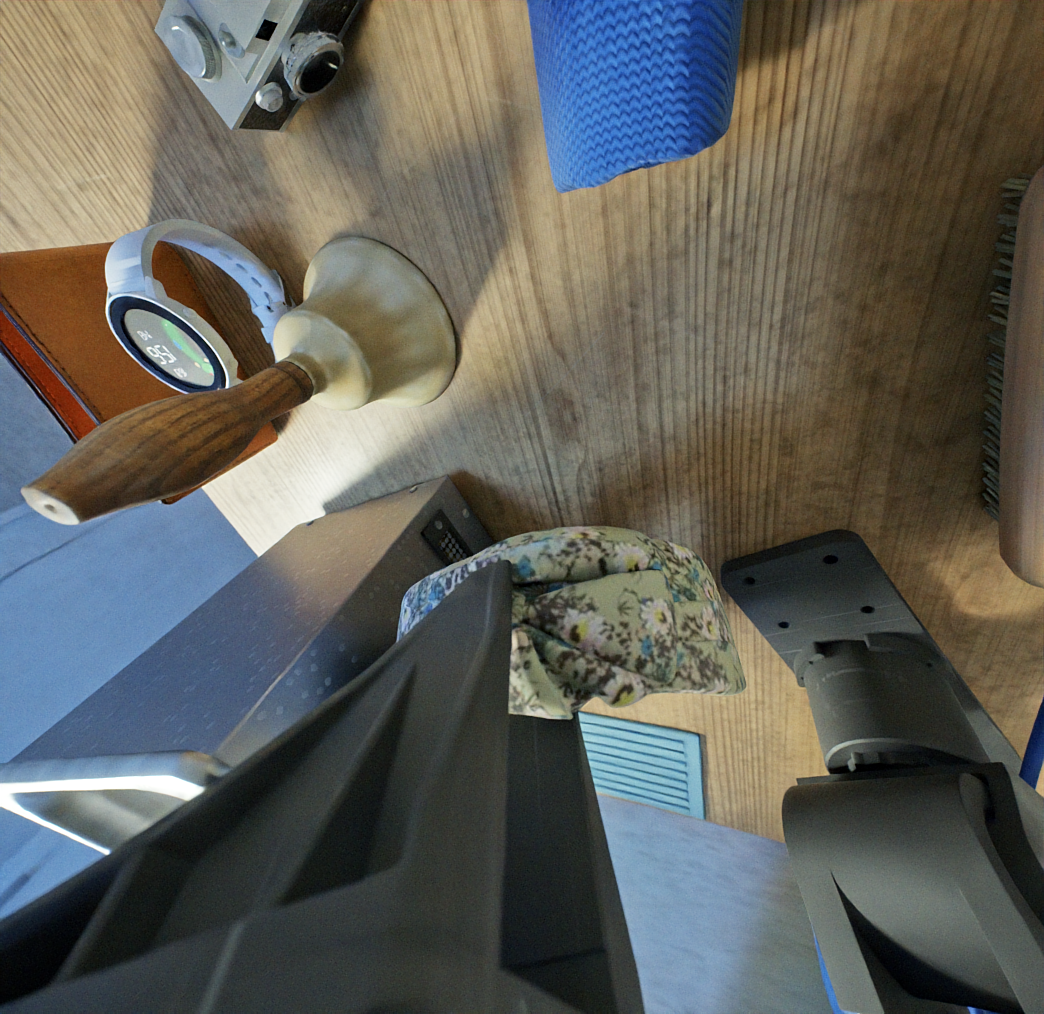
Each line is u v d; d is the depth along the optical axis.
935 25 0.152
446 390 0.261
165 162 0.233
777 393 0.216
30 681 1.230
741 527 0.263
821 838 0.208
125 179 0.244
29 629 1.226
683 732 0.397
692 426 0.235
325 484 0.337
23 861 1.191
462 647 0.108
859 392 0.208
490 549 0.147
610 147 0.138
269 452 0.332
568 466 0.270
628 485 0.266
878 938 0.191
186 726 0.178
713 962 0.410
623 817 0.497
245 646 0.212
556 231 0.201
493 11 0.172
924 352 0.195
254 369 0.291
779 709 0.348
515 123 0.186
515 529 0.313
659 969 0.413
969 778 0.203
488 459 0.283
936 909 0.180
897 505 0.234
